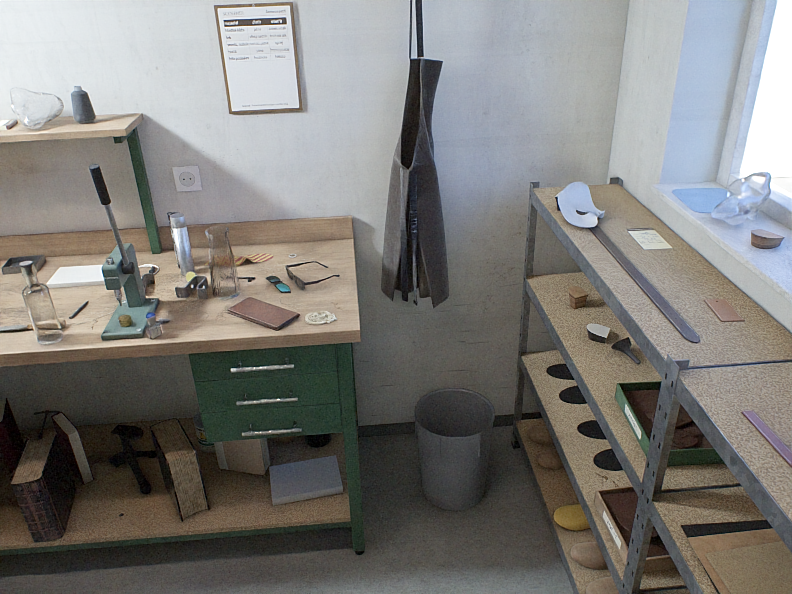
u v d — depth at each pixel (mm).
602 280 1610
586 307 2138
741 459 1060
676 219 1849
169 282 2066
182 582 2168
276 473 2302
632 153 2106
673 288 1562
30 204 2194
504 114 2186
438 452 2271
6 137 1889
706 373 1263
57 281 2061
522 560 2207
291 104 2106
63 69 2007
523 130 2216
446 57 2085
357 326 1802
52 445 2124
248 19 1979
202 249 2279
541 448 2505
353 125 2161
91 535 2118
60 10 1931
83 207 2214
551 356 2471
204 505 2188
